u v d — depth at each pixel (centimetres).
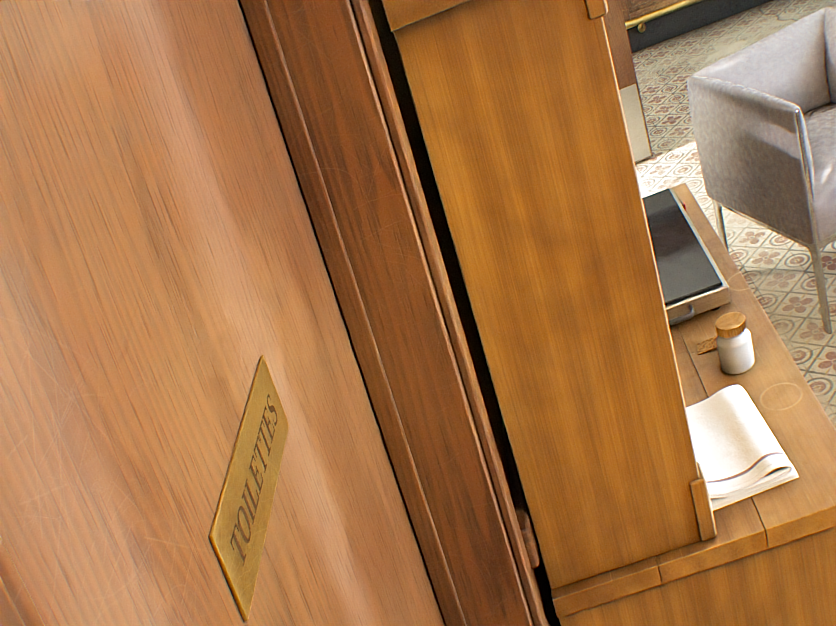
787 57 384.5
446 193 128.7
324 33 108.4
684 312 194.6
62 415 50.0
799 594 149.6
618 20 516.8
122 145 66.0
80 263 56.0
